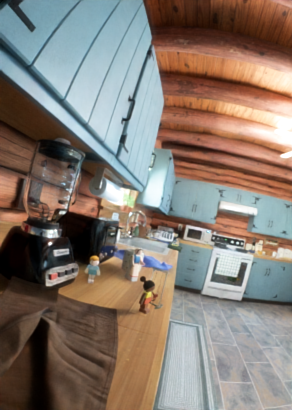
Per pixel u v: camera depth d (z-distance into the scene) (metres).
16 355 0.161
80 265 0.675
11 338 0.181
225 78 1.509
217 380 1.005
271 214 3.221
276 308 2.614
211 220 3.446
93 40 0.365
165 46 1.115
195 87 1.571
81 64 0.360
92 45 0.366
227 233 3.686
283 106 1.373
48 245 0.399
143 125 0.954
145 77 0.805
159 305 0.469
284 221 3.139
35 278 0.354
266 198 3.266
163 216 3.966
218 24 0.926
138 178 1.076
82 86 0.394
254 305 2.759
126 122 0.751
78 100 0.398
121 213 1.794
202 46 1.024
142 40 0.642
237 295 2.887
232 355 1.345
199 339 1.628
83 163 0.936
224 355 1.351
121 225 2.054
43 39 0.229
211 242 3.640
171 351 1.383
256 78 1.350
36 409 0.100
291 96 1.358
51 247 0.407
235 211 3.462
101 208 1.366
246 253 3.026
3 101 0.356
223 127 2.104
